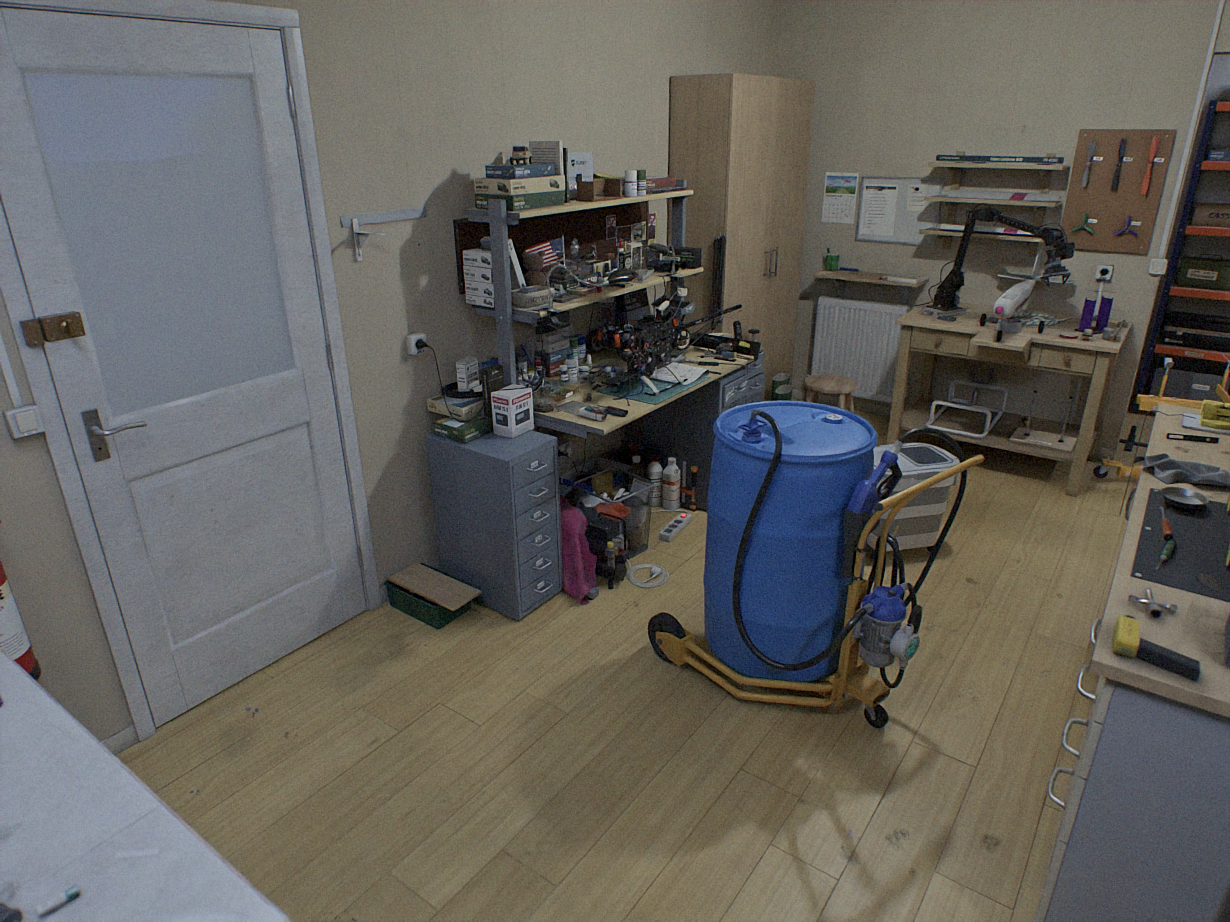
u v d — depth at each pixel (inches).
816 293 205.29
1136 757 59.10
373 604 124.41
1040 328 155.57
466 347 129.16
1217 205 190.18
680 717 101.55
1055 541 143.06
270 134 94.96
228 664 106.34
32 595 84.77
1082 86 158.22
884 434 192.93
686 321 173.59
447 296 123.42
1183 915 60.73
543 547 121.96
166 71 84.26
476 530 119.69
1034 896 77.32
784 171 176.28
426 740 98.14
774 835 84.51
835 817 86.59
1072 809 63.50
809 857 81.88
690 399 148.84
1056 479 167.86
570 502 144.31
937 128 176.28
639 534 139.62
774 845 83.31
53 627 87.21
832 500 91.47
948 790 89.92
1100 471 167.32
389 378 117.75
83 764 49.67
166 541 95.82
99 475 87.77
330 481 113.32
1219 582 67.28
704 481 153.00
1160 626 61.65
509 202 113.39
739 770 93.16
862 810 87.43
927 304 182.58
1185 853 59.16
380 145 107.61
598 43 138.67
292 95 95.73
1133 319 165.77
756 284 176.87
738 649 101.83
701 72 166.77
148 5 80.83
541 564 122.29
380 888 78.91
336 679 109.07
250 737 98.71
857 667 101.52
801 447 91.67
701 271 150.95
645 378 129.97
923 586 129.64
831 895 77.78
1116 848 62.26
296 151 98.12
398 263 114.44
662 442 156.06
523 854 82.55
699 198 162.31
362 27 101.49
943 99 173.72
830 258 196.38
